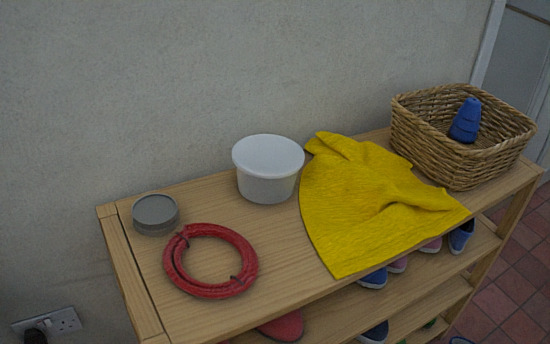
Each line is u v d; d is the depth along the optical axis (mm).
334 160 720
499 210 1831
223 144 746
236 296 531
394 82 892
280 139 719
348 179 688
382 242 610
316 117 829
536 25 1810
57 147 579
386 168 780
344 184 696
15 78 489
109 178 660
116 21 524
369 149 805
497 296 1405
